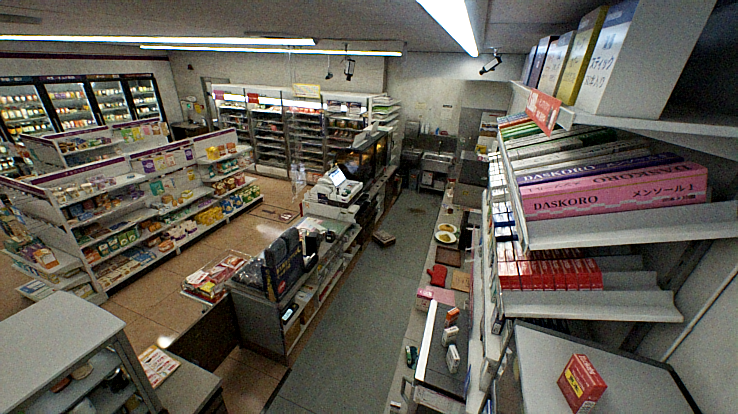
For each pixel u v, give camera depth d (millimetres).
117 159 3319
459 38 1123
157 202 3811
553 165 701
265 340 2427
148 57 6687
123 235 3307
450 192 4113
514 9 746
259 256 2680
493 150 3588
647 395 523
